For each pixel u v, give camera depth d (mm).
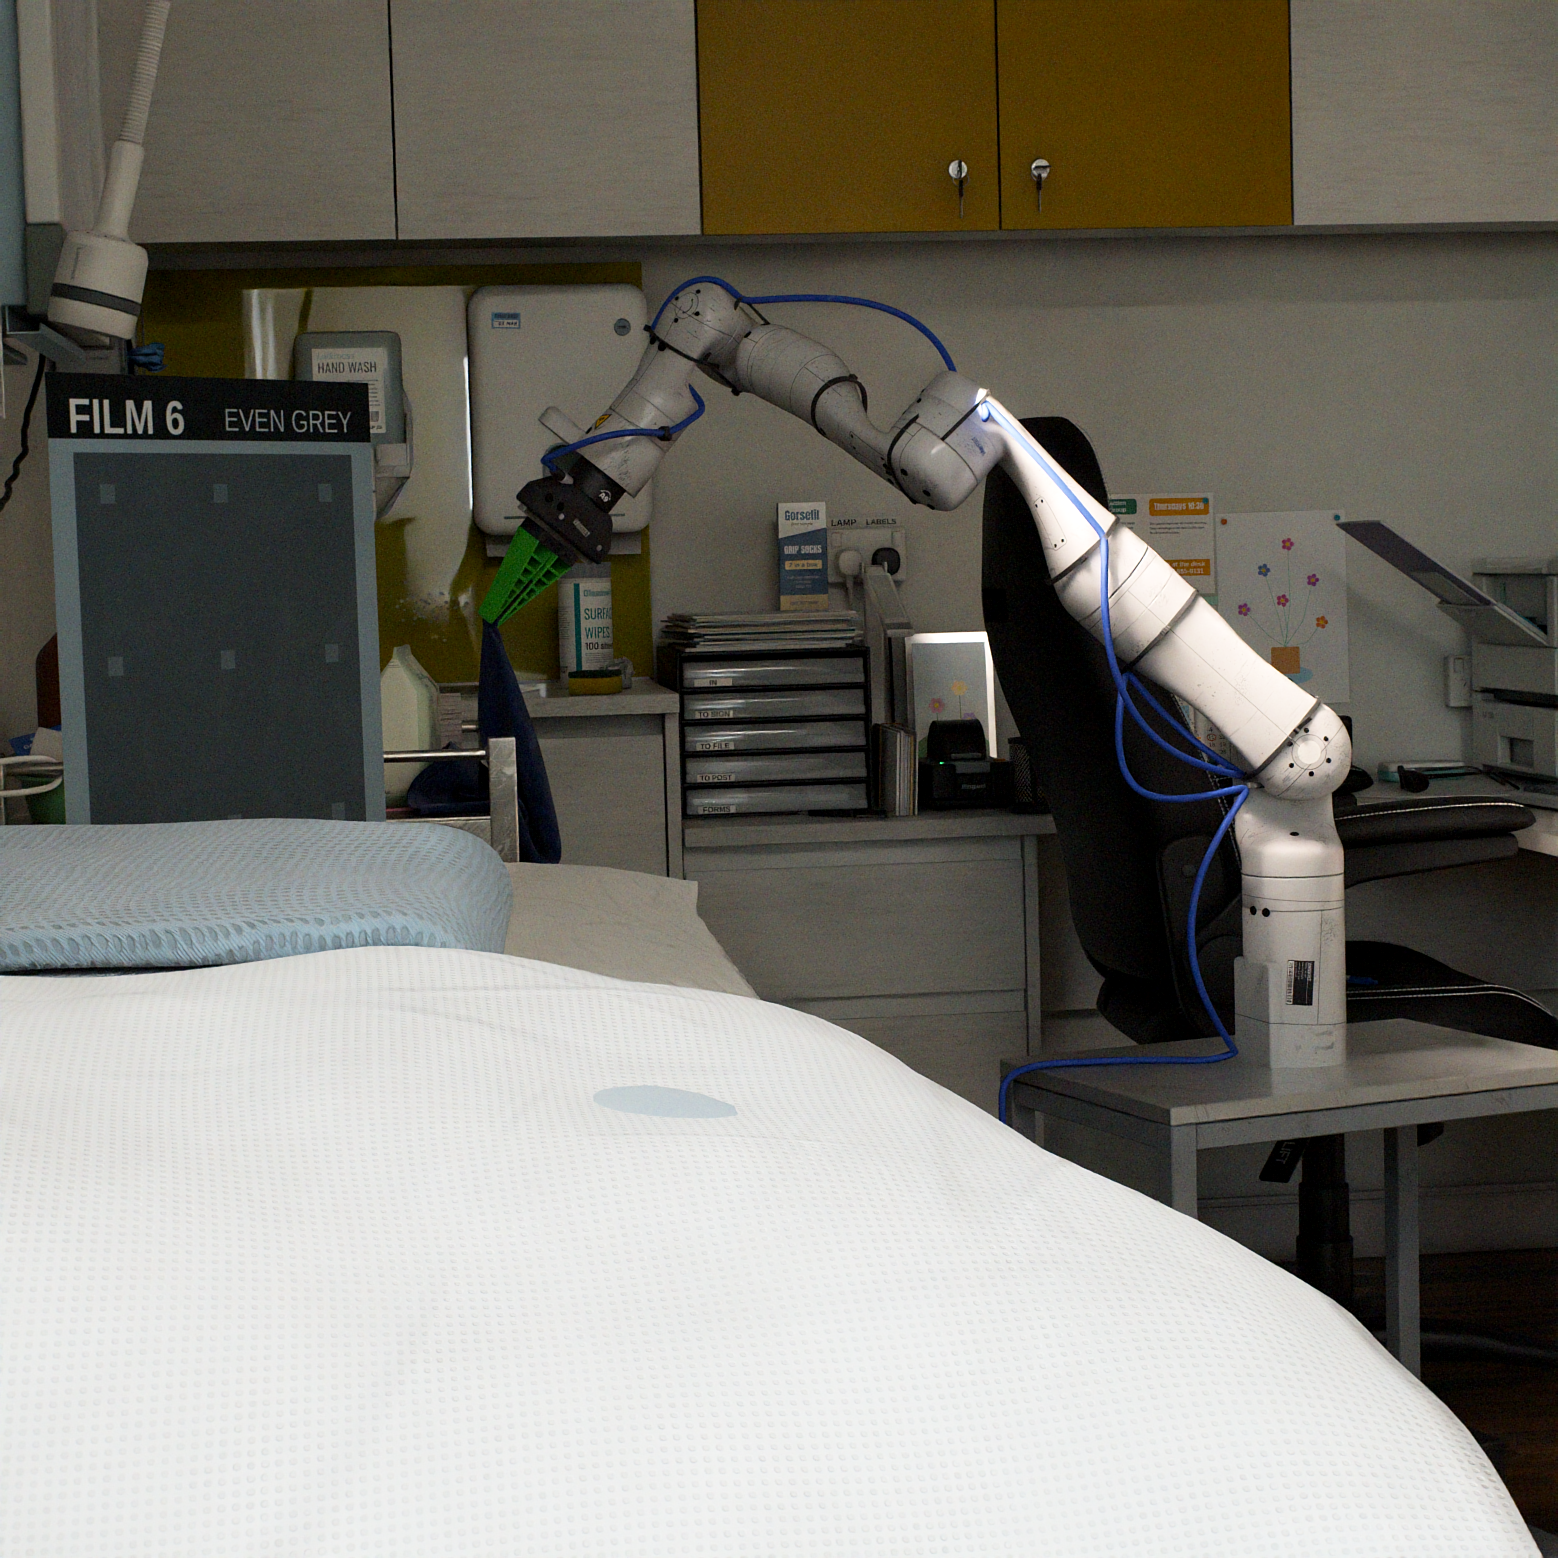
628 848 4051
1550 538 4679
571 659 4248
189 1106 539
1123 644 2787
